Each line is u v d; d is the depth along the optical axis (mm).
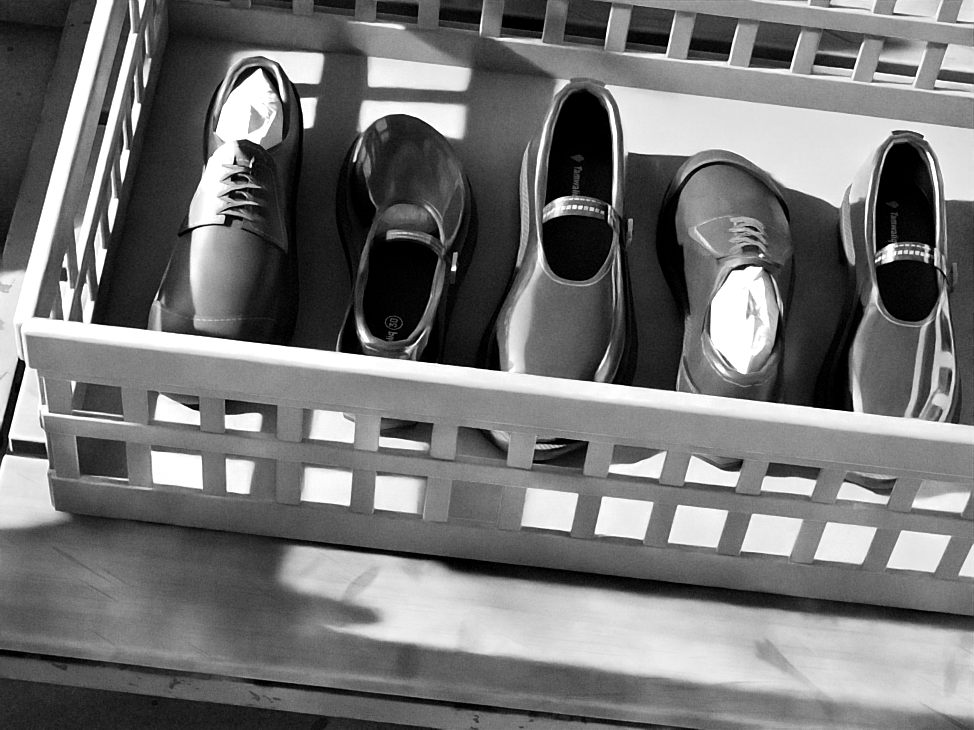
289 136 1217
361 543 1135
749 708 1107
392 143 1239
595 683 1108
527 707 1109
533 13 1375
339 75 1320
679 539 1152
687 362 1171
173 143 1279
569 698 1102
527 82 1329
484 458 1072
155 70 1293
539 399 1015
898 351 1182
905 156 1264
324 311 1218
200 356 1010
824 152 1316
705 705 1106
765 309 1161
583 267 1228
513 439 1053
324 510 1113
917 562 1155
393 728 1313
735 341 1146
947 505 1178
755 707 1108
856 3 1403
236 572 1128
